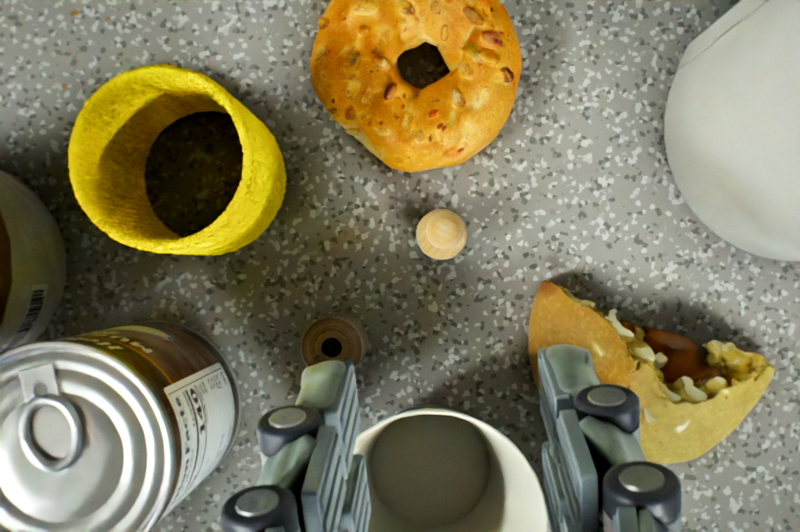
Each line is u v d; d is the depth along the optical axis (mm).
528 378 401
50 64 400
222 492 403
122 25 399
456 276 400
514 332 400
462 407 401
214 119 400
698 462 401
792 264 399
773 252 373
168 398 304
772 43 274
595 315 372
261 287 401
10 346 368
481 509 390
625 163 399
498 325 400
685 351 389
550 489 235
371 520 374
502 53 371
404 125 373
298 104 399
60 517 296
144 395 296
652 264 399
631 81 398
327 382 229
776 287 399
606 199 399
